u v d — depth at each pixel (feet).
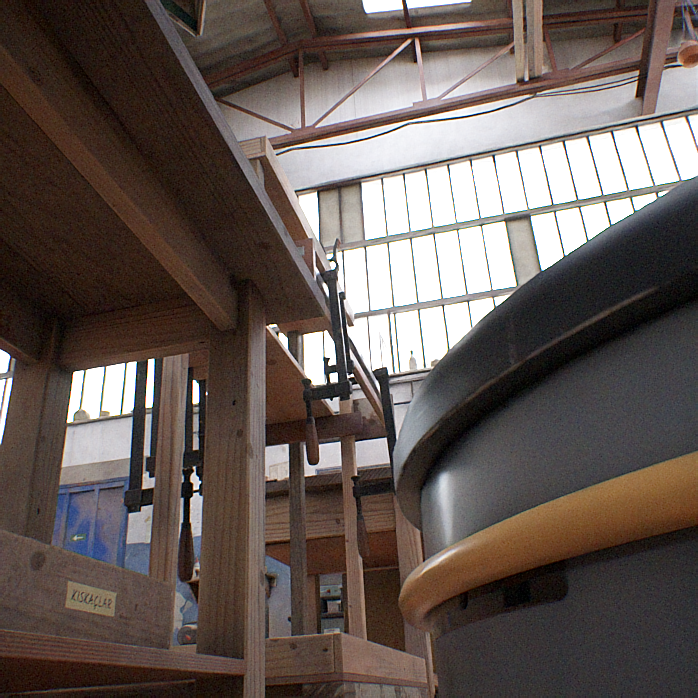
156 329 3.828
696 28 23.899
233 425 3.401
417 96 25.587
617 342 0.719
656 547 0.636
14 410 3.751
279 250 3.552
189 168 2.988
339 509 7.995
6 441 3.678
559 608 0.723
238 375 3.513
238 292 3.731
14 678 2.272
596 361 0.737
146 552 19.812
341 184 24.943
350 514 6.924
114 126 2.664
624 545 0.665
